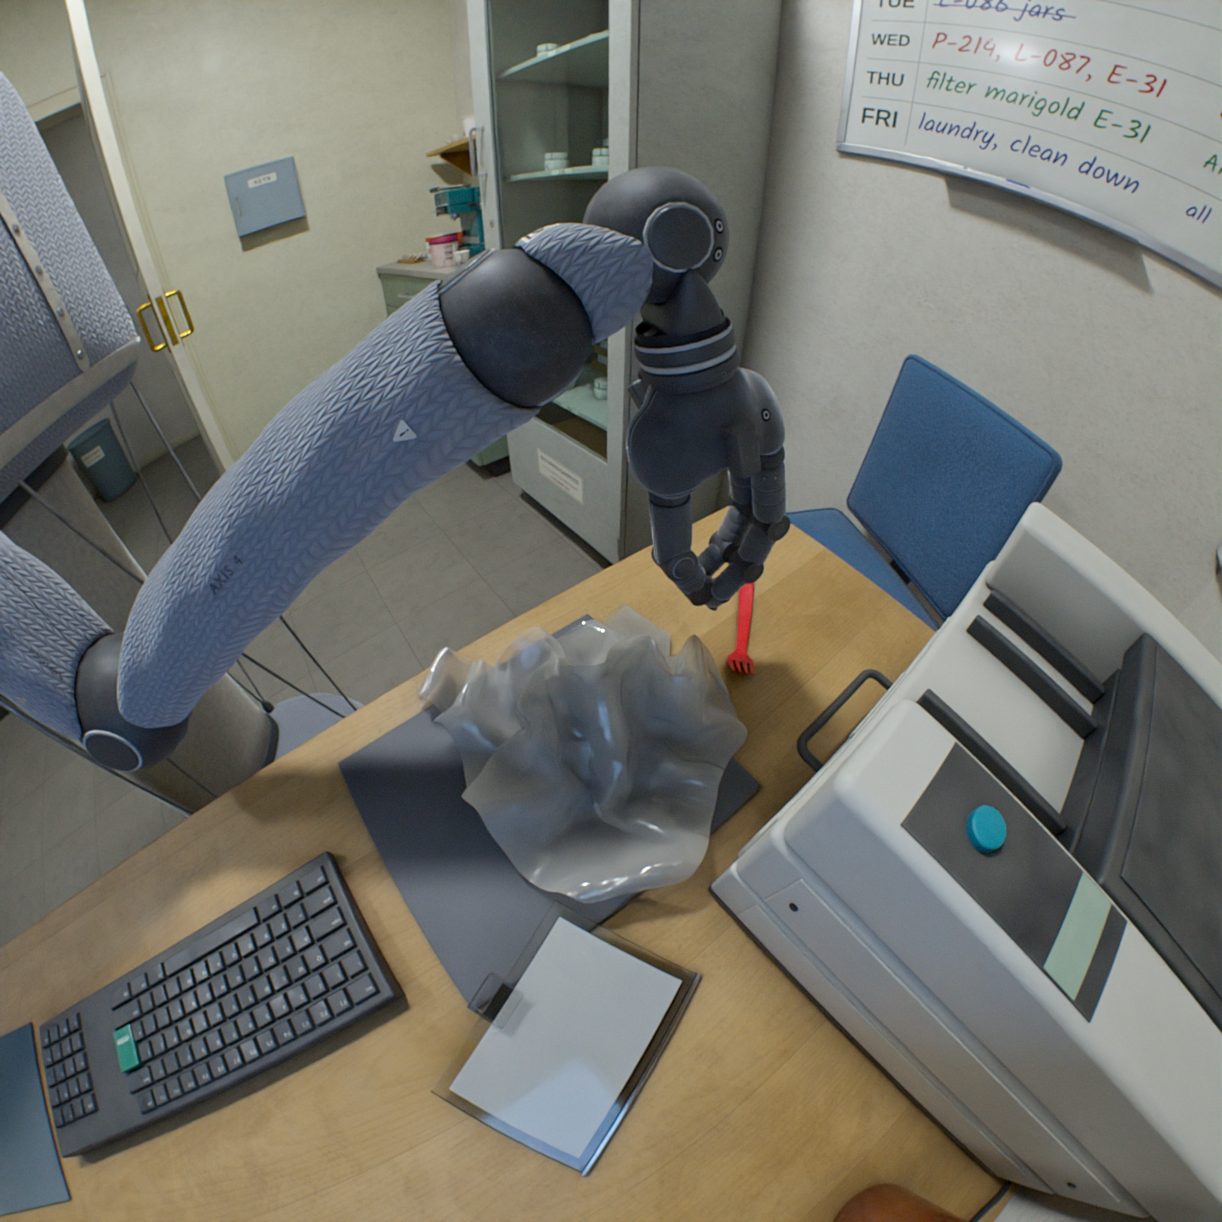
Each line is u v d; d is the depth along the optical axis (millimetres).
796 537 601
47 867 847
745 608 512
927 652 287
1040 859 129
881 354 881
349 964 277
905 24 319
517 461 1691
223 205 1067
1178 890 108
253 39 610
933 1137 198
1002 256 534
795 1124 225
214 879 322
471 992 289
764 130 675
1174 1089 57
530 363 201
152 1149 158
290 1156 190
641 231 169
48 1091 142
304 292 1575
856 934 190
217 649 250
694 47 466
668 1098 245
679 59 480
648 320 239
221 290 1316
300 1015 246
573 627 497
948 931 134
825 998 255
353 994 262
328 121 1061
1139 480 532
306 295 1591
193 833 346
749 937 318
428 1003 284
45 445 259
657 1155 218
